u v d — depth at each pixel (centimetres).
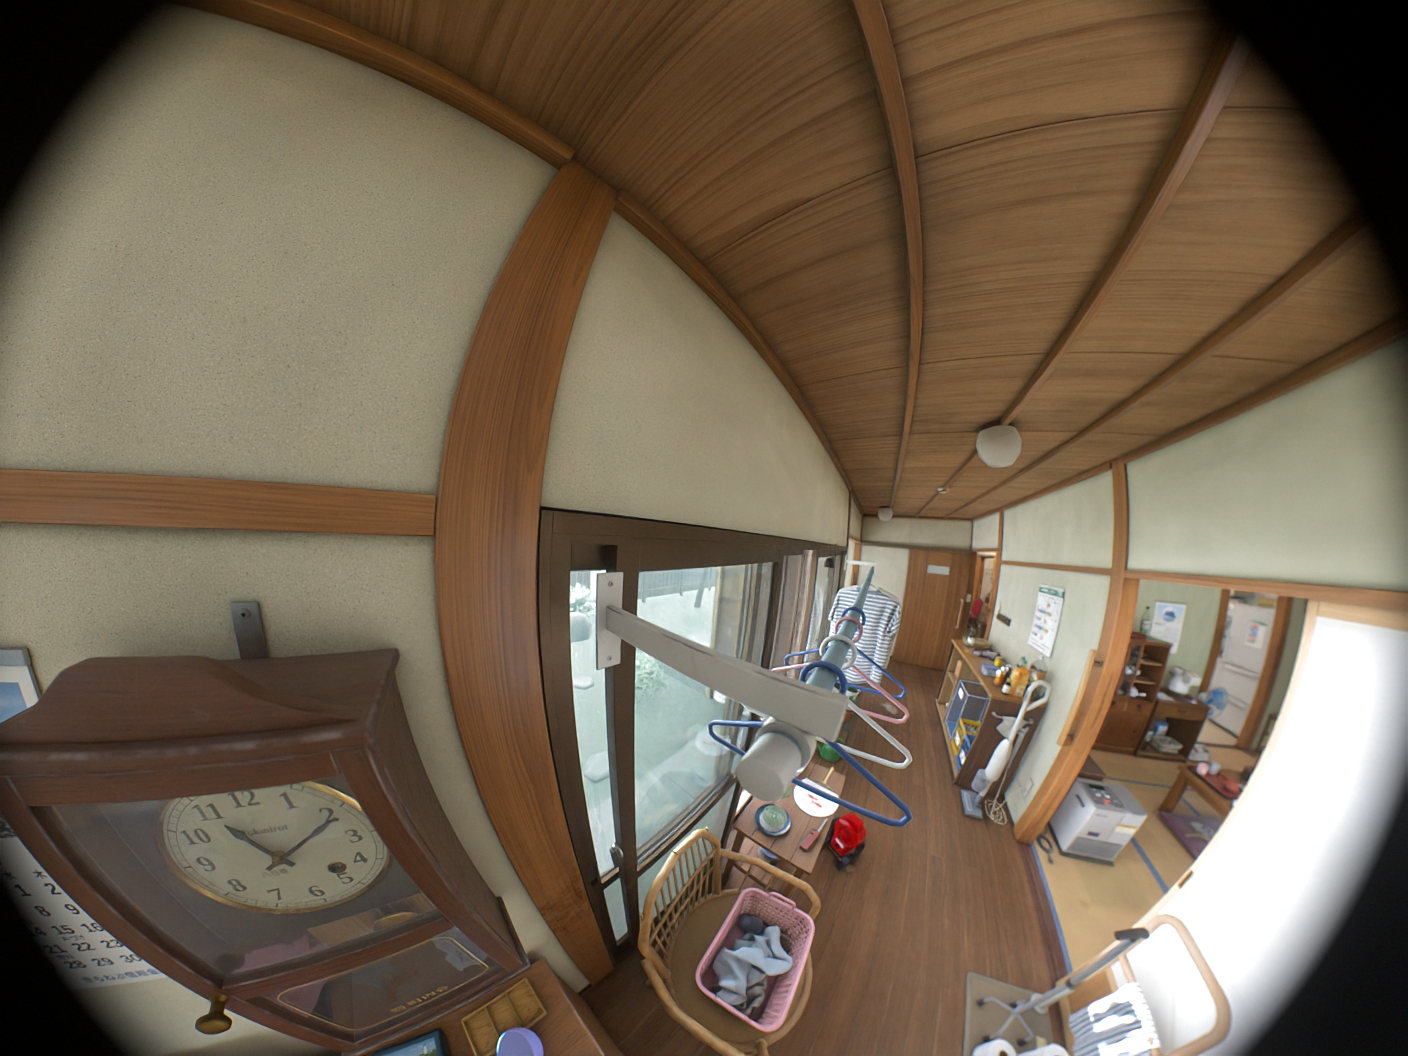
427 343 16.1
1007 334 32.5
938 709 200.8
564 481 30.8
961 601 278.7
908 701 233.4
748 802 134.0
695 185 23.9
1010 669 119.0
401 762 12.0
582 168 18.9
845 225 26.3
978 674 135.6
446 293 15.7
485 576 23.2
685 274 42.1
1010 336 32.5
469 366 19.0
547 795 27.5
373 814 6.8
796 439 96.8
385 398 14.6
